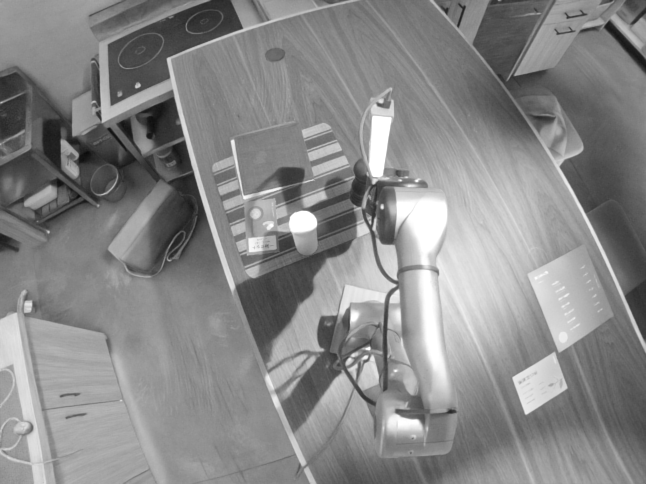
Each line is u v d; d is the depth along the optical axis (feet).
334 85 3.277
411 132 3.124
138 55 4.264
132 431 4.886
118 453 4.216
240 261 2.789
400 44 3.452
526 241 2.831
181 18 4.464
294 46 3.438
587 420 2.373
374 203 1.614
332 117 3.167
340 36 3.481
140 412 5.234
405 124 3.148
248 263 2.780
